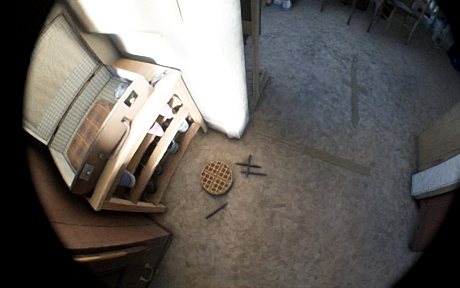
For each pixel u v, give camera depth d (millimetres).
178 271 608
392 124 953
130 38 547
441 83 1143
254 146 950
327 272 570
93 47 538
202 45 416
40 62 280
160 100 537
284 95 1115
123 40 578
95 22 361
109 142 410
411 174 759
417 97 1058
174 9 320
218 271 618
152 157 642
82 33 453
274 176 859
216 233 723
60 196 277
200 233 723
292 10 1749
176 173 888
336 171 843
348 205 741
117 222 426
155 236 519
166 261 633
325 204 761
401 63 1278
